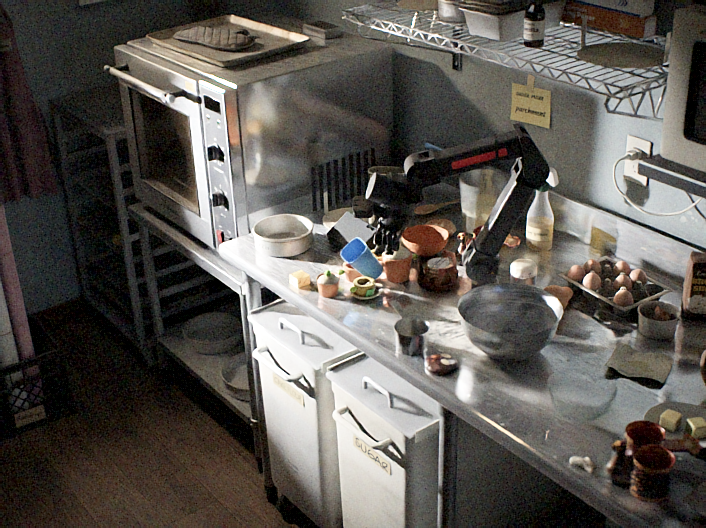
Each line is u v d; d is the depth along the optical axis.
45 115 3.876
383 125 3.053
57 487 3.327
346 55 2.897
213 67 2.886
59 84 3.859
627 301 2.265
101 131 3.428
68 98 3.779
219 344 3.561
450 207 2.865
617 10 2.245
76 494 3.290
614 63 2.075
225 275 3.002
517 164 2.240
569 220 2.640
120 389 3.806
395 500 2.464
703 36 1.705
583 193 2.627
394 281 2.499
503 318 2.268
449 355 2.174
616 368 2.096
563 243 2.625
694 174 1.830
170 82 2.934
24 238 4.027
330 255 2.659
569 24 2.460
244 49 3.005
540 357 2.172
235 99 2.727
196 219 3.091
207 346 3.561
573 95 2.544
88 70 3.903
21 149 3.826
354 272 2.499
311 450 2.766
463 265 2.553
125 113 3.287
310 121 2.895
